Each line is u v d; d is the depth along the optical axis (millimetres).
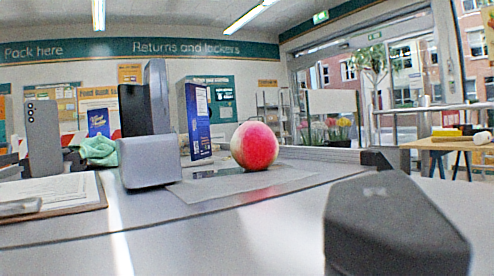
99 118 795
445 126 1936
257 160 385
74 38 4517
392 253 85
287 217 200
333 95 1988
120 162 333
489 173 2815
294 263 131
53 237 173
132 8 4380
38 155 485
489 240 110
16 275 114
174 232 185
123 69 5040
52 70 4354
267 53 6688
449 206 168
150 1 4238
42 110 496
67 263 134
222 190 301
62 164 532
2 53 3828
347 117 7180
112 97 3420
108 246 161
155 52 5338
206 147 591
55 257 141
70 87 4527
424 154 1730
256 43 6527
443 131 1410
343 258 111
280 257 139
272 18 5701
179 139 718
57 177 445
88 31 4656
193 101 548
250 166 394
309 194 255
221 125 5186
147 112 377
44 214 219
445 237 79
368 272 96
